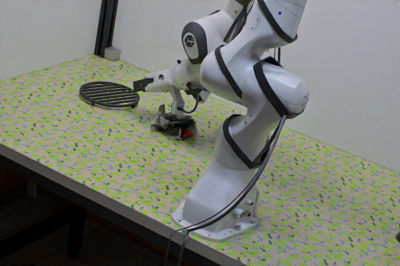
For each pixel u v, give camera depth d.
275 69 1.855
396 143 2.406
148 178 2.113
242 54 1.859
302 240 1.975
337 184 2.283
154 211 1.970
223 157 1.931
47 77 2.590
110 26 2.814
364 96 2.420
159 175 2.139
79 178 2.047
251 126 1.877
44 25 2.572
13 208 3.382
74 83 2.586
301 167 2.339
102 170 2.107
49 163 2.088
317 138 2.534
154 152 2.254
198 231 1.906
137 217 1.963
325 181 2.287
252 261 1.851
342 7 2.387
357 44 2.391
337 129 2.492
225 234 1.917
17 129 2.227
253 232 1.967
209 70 1.890
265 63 1.875
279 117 1.856
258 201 2.111
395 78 2.358
